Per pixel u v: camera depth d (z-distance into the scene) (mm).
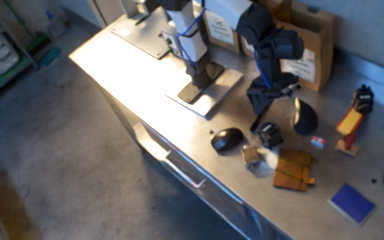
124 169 2152
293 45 731
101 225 1934
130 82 1292
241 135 985
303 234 778
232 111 1074
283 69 1078
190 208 1866
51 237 1961
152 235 1818
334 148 899
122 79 1316
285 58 763
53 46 3381
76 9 3042
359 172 835
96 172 2194
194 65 1033
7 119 2819
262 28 747
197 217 1821
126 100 1234
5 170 2429
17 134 2653
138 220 1898
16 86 3108
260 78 856
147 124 1168
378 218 749
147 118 1150
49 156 2398
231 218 1539
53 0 3422
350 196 793
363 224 751
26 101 2905
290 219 810
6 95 3061
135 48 1425
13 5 3146
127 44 1460
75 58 1504
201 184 1045
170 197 1942
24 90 3024
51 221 2036
